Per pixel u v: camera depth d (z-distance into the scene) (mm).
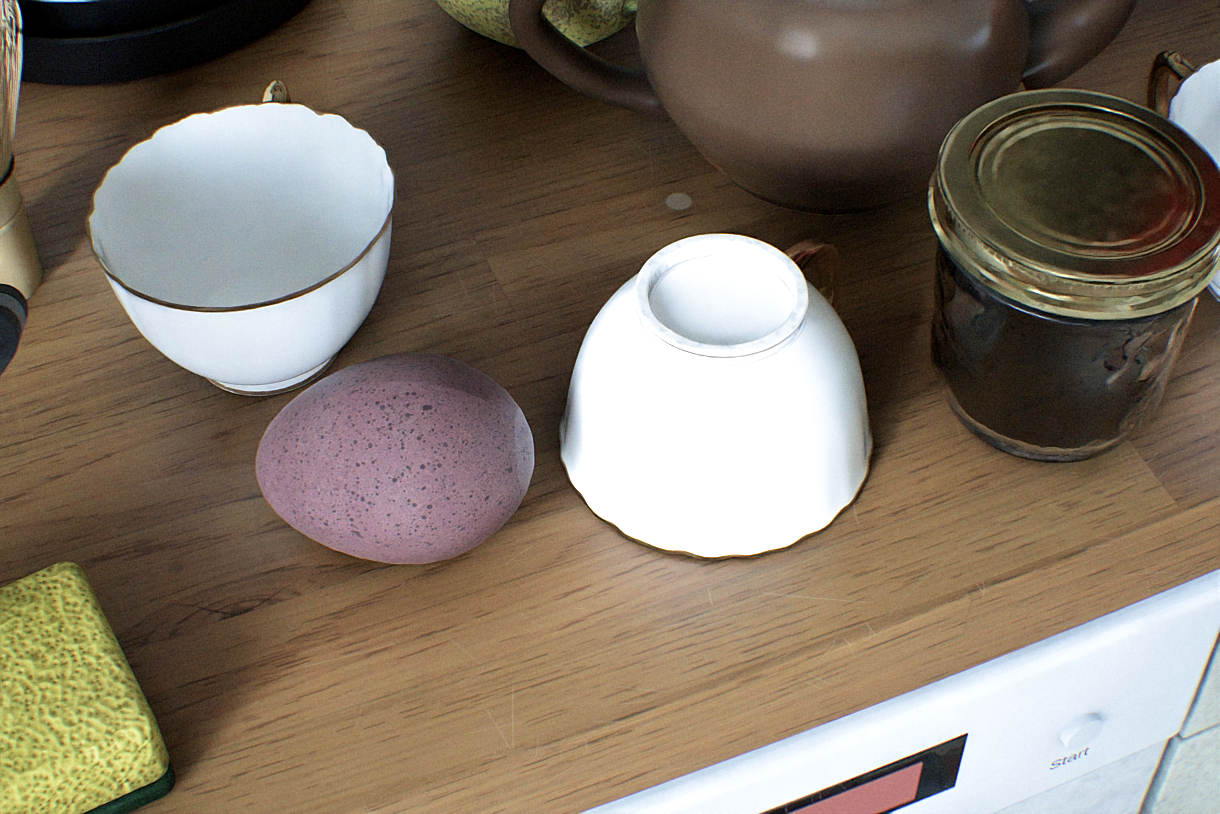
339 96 696
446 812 506
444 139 677
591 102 690
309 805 492
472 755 502
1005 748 641
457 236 642
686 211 649
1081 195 525
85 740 468
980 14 585
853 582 539
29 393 596
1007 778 659
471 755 502
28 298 626
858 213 645
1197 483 561
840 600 535
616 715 510
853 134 589
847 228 641
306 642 528
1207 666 683
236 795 494
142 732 472
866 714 597
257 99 697
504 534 554
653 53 617
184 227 607
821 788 606
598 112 686
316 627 532
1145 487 561
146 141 586
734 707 525
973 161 536
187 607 537
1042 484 563
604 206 651
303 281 615
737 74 590
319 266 615
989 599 539
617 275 627
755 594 537
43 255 641
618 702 513
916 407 585
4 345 381
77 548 552
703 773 583
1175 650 643
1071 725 648
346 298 554
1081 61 637
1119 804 730
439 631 530
